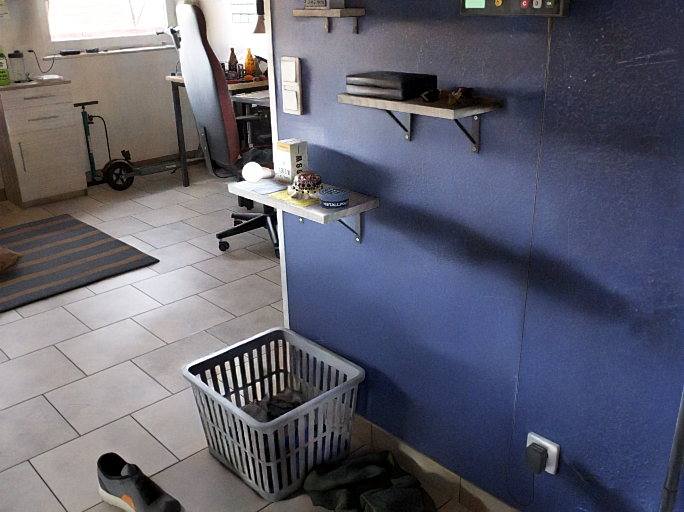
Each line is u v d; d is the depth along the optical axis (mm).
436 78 1494
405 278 1798
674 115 1177
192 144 5695
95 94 5021
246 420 1757
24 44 4596
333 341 2119
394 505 1723
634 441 1414
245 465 1913
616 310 1363
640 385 1368
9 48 4539
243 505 1884
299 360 2184
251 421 1751
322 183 1941
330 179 1916
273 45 1943
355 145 1802
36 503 1910
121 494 1856
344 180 1873
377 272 1875
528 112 1390
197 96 3424
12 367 2617
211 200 4639
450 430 1829
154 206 4544
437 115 1352
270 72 1984
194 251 3738
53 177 4601
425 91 1409
